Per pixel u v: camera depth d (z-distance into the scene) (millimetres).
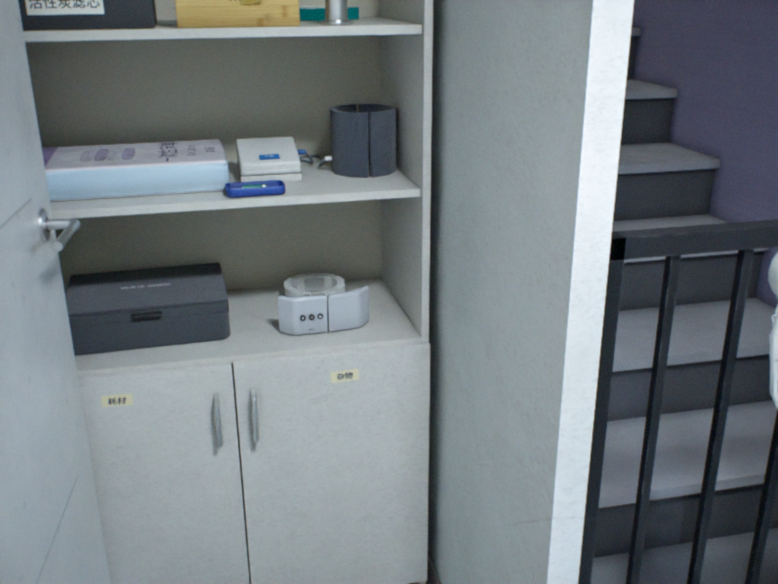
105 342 1607
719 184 2441
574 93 992
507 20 1183
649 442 1199
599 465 1182
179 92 1765
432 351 1763
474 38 1328
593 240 1034
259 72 1788
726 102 2375
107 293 1673
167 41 1724
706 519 1279
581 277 1049
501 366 1336
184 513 1679
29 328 1214
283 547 1763
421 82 1511
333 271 1989
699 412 2057
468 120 1393
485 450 1458
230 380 1598
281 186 1528
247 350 1625
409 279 1738
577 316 1068
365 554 1818
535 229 1147
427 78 1495
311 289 1911
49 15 1351
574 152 1006
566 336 1076
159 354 1610
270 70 1791
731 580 1733
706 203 2490
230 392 1607
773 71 2171
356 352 1638
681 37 2567
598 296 1064
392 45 1707
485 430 1448
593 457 1175
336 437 1696
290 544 1764
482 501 1502
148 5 1382
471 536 1592
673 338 2062
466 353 1520
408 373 1682
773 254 2233
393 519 1802
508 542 1378
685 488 1765
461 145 1443
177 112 1779
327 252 1968
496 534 1438
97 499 1623
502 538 1407
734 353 1176
